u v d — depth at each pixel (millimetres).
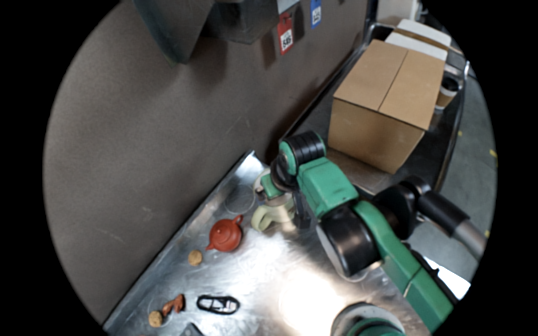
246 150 607
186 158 434
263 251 483
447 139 566
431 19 1069
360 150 550
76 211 284
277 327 400
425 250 1131
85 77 219
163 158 386
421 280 111
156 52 280
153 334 424
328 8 584
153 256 489
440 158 542
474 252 91
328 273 435
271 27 284
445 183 1298
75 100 221
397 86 442
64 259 286
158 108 329
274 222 513
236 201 561
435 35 576
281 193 293
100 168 292
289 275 447
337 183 173
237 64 421
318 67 724
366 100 436
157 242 479
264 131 638
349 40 834
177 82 334
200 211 510
